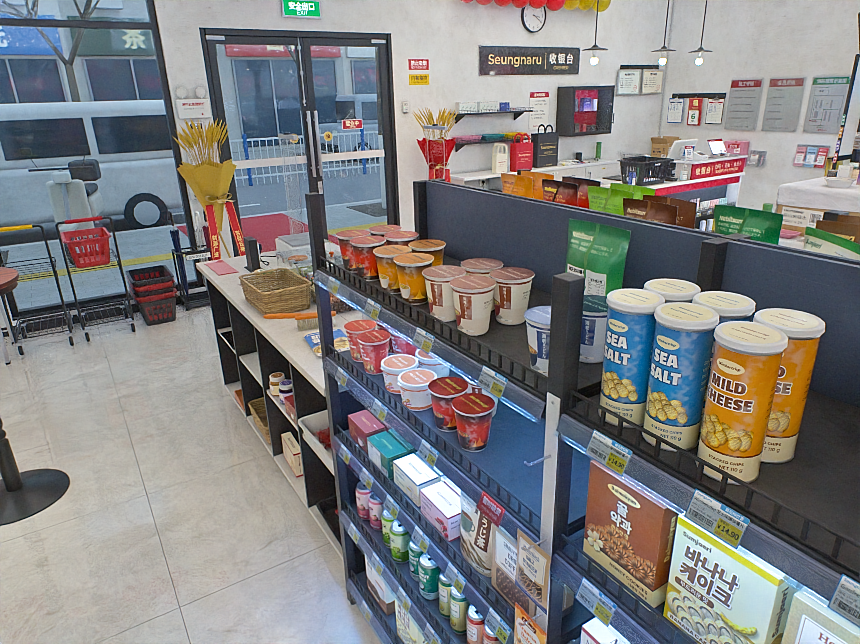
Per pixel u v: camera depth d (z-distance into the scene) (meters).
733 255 1.024
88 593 2.263
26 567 2.398
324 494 2.576
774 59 6.782
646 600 0.896
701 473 0.731
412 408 1.472
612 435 0.846
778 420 0.752
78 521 2.653
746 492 0.721
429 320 1.292
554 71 6.943
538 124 7.055
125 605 2.205
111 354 4.391
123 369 4.141
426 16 5.904
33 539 2.551
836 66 6.280
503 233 1.550
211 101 5.085
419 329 1.250
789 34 6.595
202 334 4.718
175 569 2.368
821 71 6.408
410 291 1.372
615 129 7.775
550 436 0.948
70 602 2.225
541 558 0.990
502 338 1.188
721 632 0.793
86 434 3.345
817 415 0.884
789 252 0.952
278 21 5.181
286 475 2.776
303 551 2.444
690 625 0.837
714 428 0.730
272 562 2.390
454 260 1.747
